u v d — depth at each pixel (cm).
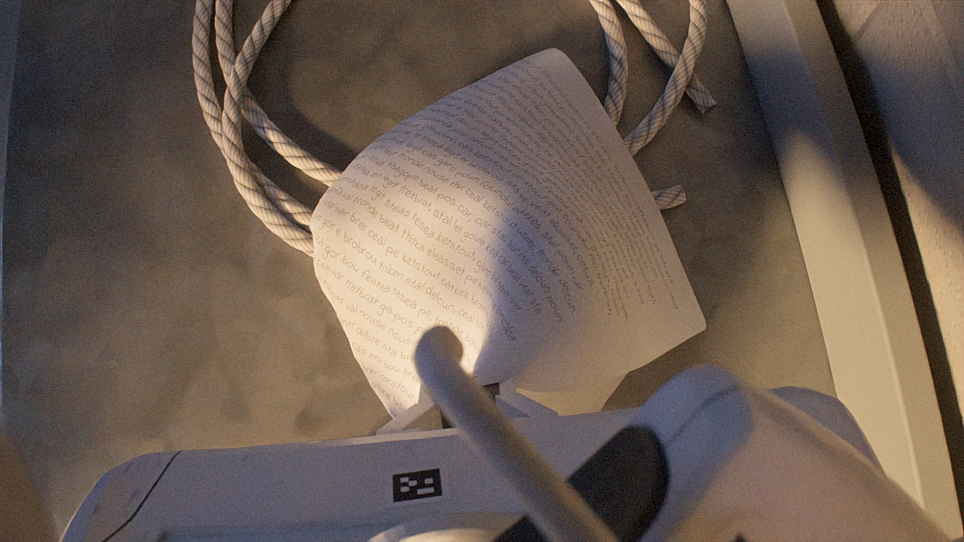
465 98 35.2
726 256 37.5
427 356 8.4
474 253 30.5
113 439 35.8
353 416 35.9
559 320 27.7
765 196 38.3
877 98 33.4
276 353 36.8
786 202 38.1
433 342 8.6
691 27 39.4
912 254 32.7
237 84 38.6
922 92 29.7
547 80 37.0
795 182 36.8
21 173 39.8
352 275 30.5
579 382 27.1
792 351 36.2
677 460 8.6
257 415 36.0
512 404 23.7
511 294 28.3
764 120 39.4
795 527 8.1
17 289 38.0
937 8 27.6
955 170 28.4
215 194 39.0
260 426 35.9
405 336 31.1
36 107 40.8
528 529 10.0
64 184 39.5
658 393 9.8
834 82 33.3
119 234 38.6
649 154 39.0
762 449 8.1
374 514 18.0
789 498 8.1
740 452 8.0
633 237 34.2
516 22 41.2
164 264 38.1
